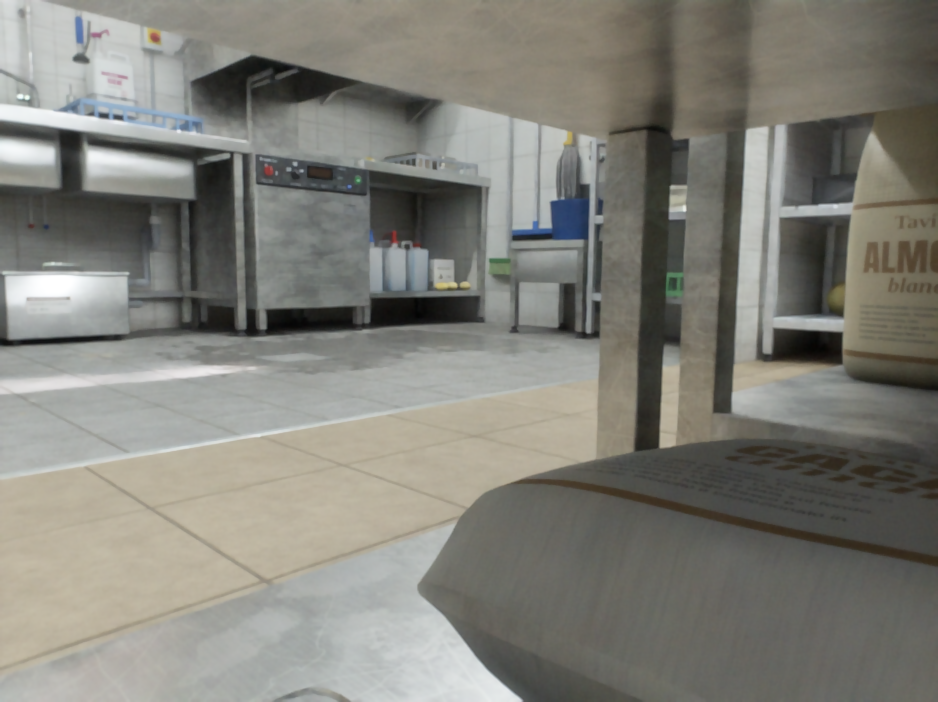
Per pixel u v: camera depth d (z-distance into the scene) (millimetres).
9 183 2652
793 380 867
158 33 3488
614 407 570
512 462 1149
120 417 1466
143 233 3443
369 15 308
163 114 2983
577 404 1667
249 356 2540
